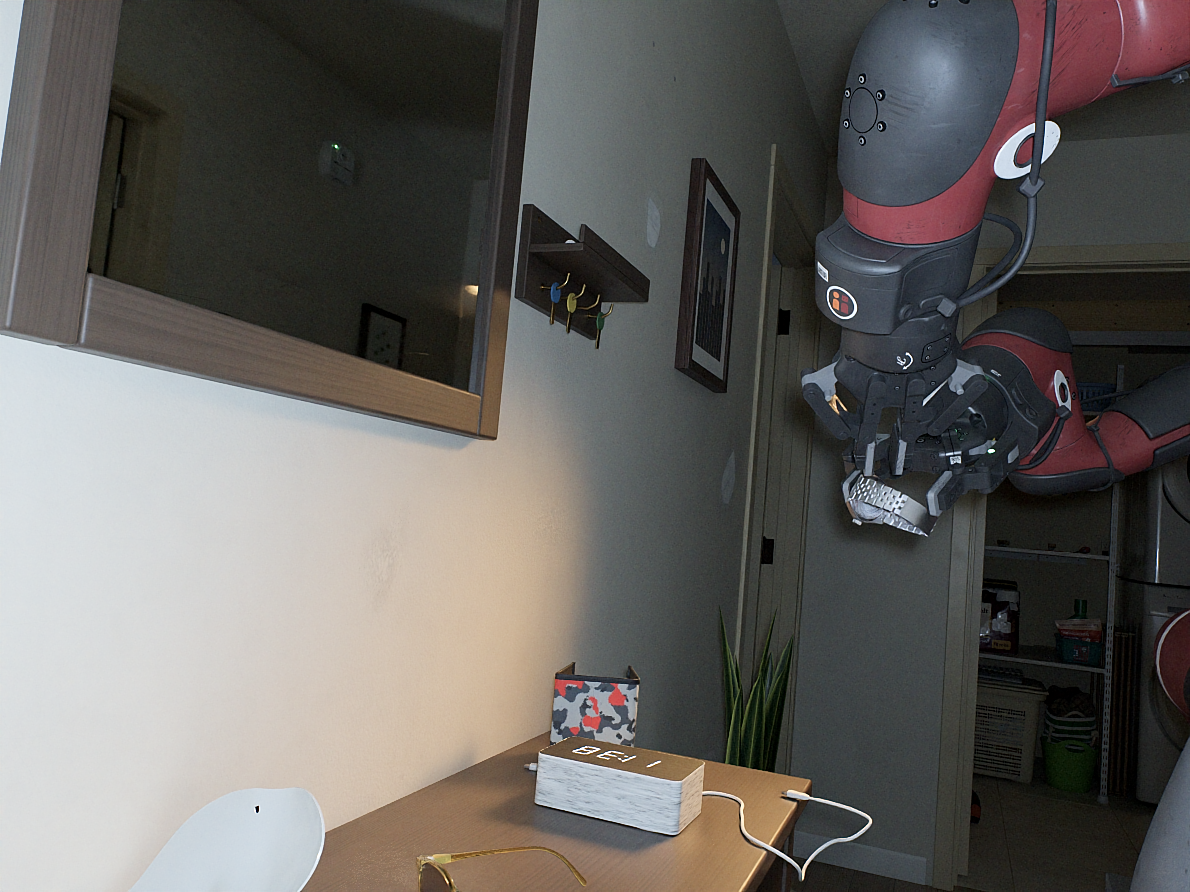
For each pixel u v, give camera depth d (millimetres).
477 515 1014
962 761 2933
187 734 643
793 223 2755
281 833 581
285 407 719
